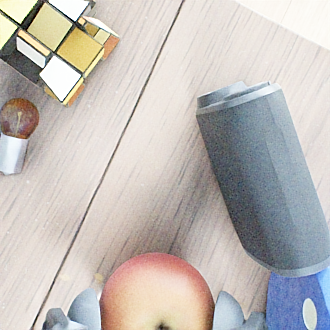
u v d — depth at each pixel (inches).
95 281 12.12
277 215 9.45
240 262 12.67
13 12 9.36
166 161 12.24
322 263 9.56
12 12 9.36
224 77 12.36
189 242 12.44
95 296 9.80
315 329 10.11
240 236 11.49
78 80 9.61
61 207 11.90
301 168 9.47
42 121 11.73
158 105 12.14
